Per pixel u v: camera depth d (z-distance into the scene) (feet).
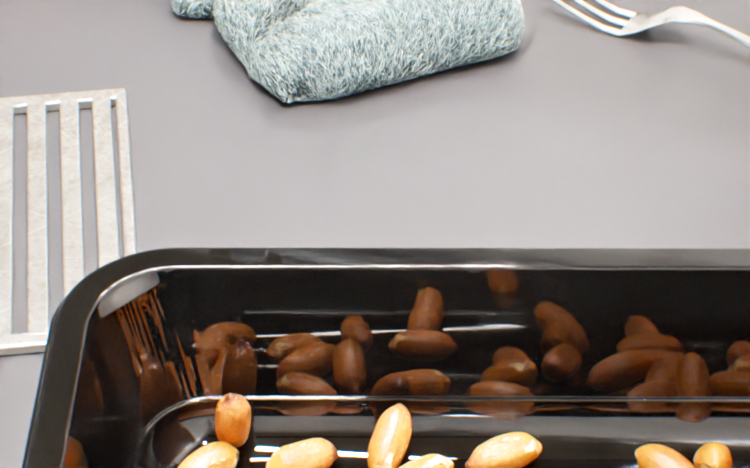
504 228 2.148
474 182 2.207
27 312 2.036
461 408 1.900
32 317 2.028
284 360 1.886
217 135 2.274
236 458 1.863
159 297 1.855
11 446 1.911
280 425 1.904
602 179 2.210
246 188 2.202
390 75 2.315
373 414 1.902
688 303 1.856
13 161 2.230
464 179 2.211
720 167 2.224
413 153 2.247
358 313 1.864
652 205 2.175
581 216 2.162
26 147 2.260
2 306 2.041
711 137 2.265
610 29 2.417
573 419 1.901
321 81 2.292
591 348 1.876
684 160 2.234
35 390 1.968
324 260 1.852
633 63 2.374
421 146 2.256
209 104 2.318
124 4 2.474
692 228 2.146
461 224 2.153
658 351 1.877
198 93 2.335
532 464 1.885
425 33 2.310
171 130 2.282
